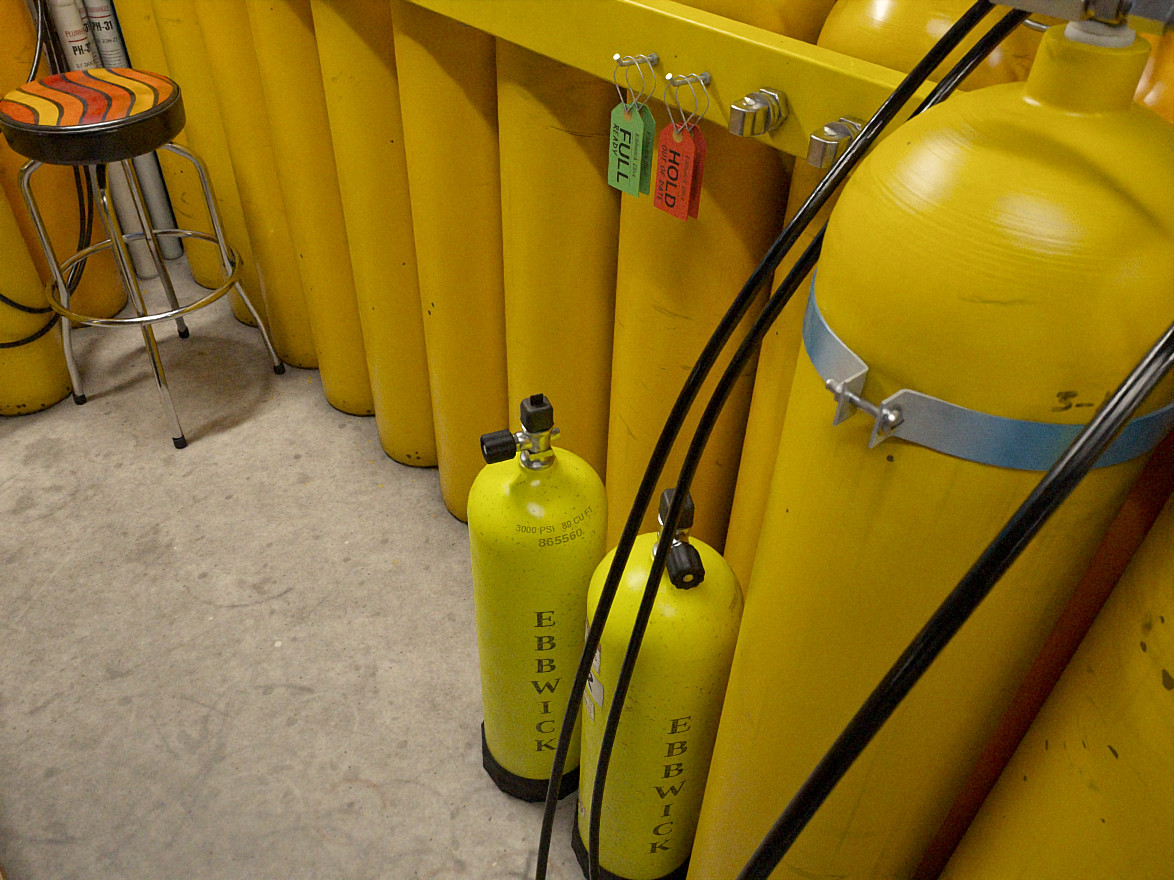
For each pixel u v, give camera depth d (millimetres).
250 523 1960
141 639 1724
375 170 1637
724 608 1016
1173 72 677
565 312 1383
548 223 1296
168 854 1418
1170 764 515
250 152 2007
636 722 1085
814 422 615
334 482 2062
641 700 1054
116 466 2087
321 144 1794
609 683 1070
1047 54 488
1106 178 468
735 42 865
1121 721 546
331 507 2001
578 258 1322
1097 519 575
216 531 1940
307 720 1601
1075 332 474
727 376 748
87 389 2302
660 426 1299
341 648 1718
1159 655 512
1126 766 546
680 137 919
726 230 1088
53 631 1734
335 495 2030
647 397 1281
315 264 1980
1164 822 529
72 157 1752
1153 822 536
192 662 1687
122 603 1788
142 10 2168
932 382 519
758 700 800
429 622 1769
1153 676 517
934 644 401
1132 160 473
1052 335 477
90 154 1755
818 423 610
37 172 2232
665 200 972
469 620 1774
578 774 1482
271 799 1489
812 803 437
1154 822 536
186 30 2018
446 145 1414
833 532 631
